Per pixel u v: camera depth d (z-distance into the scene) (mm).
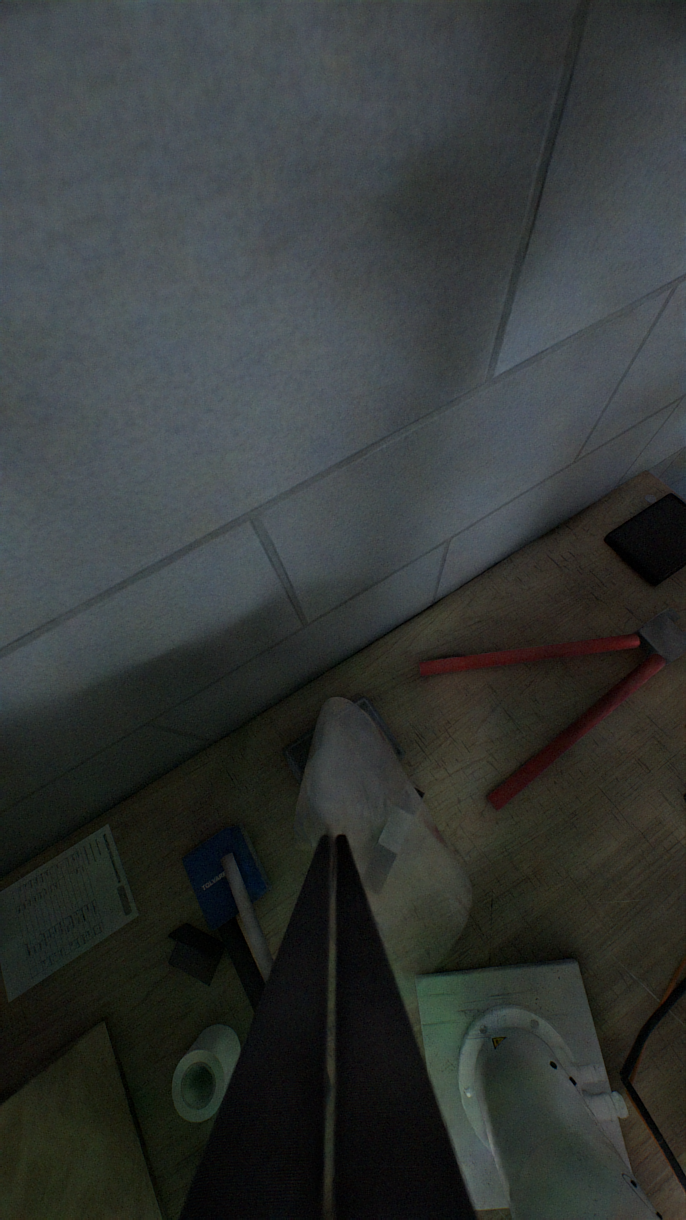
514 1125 319
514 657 580
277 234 155
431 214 180
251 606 357
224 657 404
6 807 399
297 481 267
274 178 142
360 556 395
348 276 182
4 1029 478
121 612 272
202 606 317
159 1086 447
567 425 418
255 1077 83
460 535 491
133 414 178
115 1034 468
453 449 338
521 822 519
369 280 189
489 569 662
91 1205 329
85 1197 329
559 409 382
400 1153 72
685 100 203
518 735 560
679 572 633
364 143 148
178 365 173
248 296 167
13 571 205
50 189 117
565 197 210
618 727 553
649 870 488
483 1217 390
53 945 507
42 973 497
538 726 562
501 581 652
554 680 585
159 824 553
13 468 169
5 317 132
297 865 520
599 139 195
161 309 154
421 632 629
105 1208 337
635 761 535
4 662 250
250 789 561
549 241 226
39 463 173
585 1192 249
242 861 480
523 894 489
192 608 312
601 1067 395
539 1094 332
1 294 128
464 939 477
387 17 126
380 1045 88
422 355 241
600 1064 417
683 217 270
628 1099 414
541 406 360
